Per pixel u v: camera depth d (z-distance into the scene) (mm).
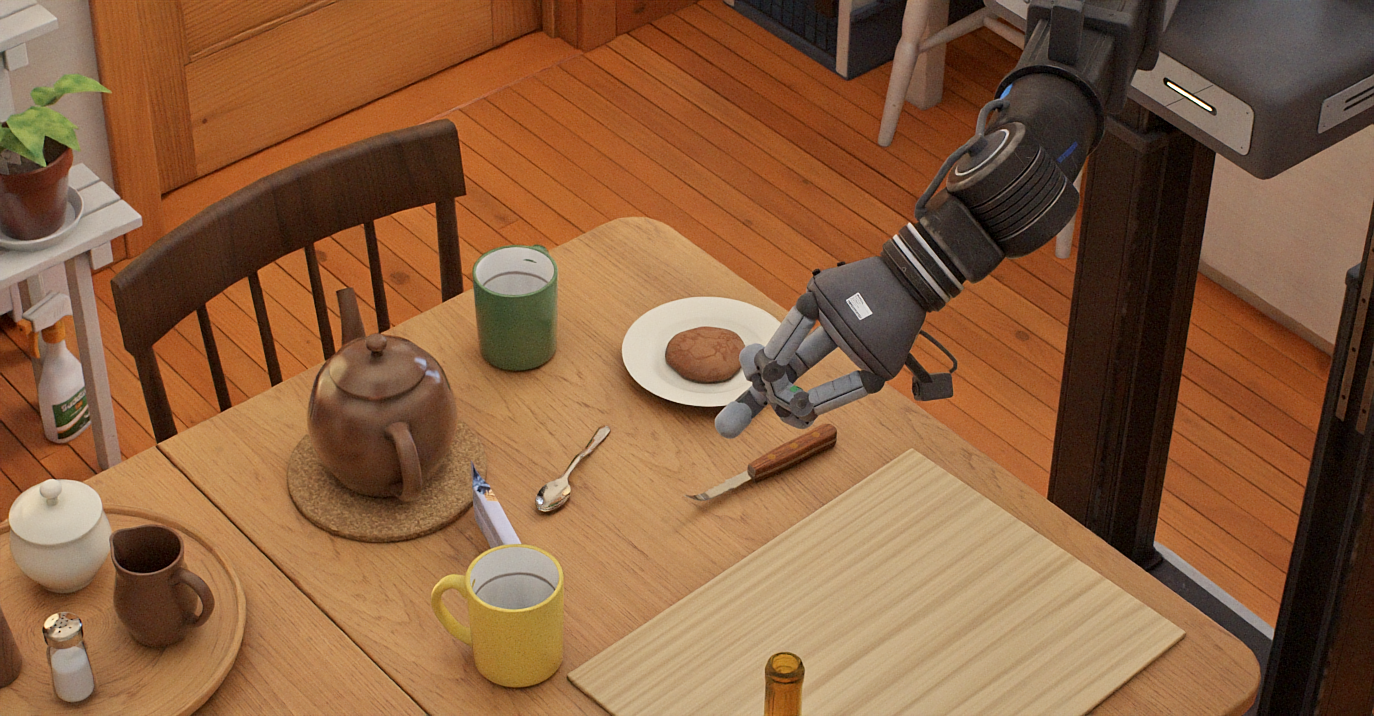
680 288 2729
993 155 1786
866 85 4386
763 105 4336
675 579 2400
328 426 2403
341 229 2714
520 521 2456
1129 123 2700
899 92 4174
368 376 2393
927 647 2329
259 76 4121
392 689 2289
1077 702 2279
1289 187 3711
